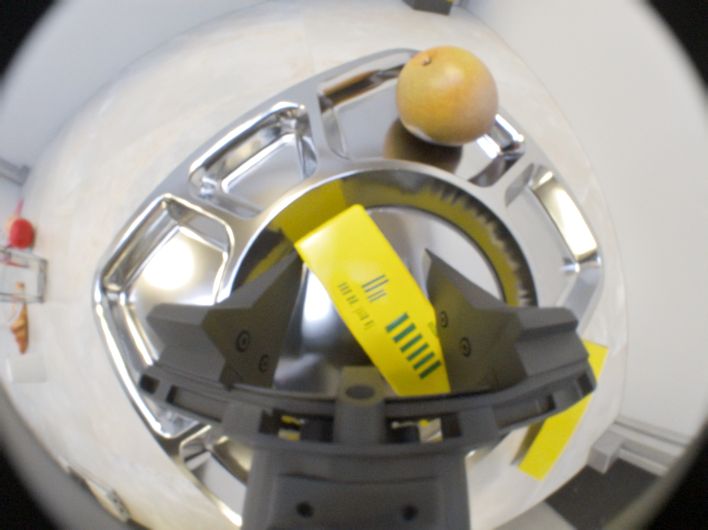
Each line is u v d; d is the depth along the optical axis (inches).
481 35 7.92
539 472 3.36
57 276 5.12
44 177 6.14
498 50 7.67
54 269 5.16
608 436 4.03
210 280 5.39
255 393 2.40
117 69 7.26
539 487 4.26
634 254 4.98
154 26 6.03
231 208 4.99
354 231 4.47
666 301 3.09
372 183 5.21
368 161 4.96
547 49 5.57
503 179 5.03
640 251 4.61
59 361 4.42
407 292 4.31
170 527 3.40
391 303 4.27
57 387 4.09
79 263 5.30
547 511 7.65
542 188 5.70
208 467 4.10
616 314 5.46
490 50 7.58
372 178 5.10
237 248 4.60
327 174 4.89
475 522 4.11
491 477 4.54
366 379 2.00
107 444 4.04
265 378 3.45
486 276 5.56
